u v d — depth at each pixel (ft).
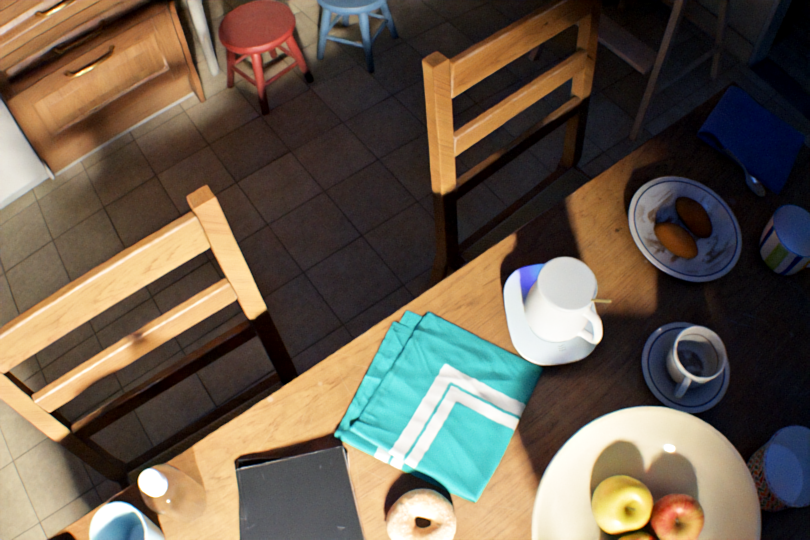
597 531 2.506
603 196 3.385
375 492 2.678
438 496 2.595
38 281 6.126
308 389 2.913
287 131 6.947
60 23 5.282
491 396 2.857
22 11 4.906
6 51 5.080
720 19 6.355
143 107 6.963
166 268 2.829
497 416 2.810
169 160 6.819
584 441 2.506
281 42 6.412
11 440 5.295
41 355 5.721
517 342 2.913
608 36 6.247
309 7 8.017
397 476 2.710
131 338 3.001
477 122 3.590
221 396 5.507
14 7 4.814
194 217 2.704
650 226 3.254
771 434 2.705
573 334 2.830
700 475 2.508
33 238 6.393
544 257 3.211
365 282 6.015
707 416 2.773
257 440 2.800
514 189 6.483
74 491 5.079
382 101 7.120
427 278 6.017
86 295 2.621
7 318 5.924
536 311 2.788
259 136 6.927
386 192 6.504
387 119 6.984
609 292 3.105
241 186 6.602
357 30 7.739
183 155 6.844
